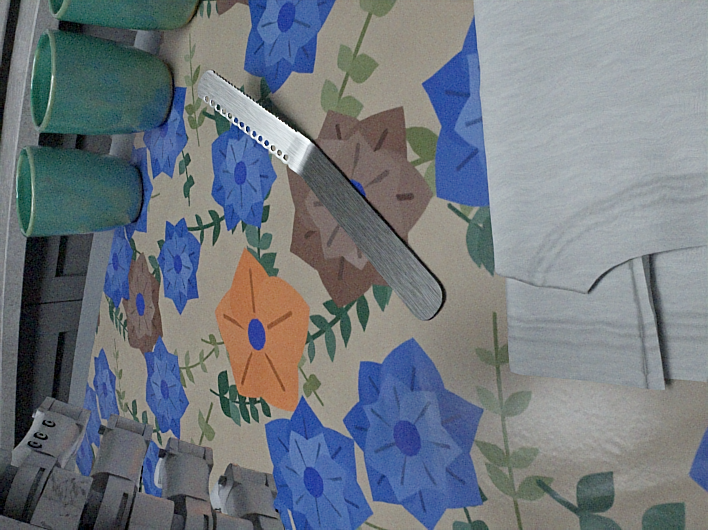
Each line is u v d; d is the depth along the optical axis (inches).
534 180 7.54
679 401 6.70
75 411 6.04
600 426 7.53
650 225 6.46
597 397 7.55
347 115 11.05
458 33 8.94
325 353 11.98
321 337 12.05
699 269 6.38
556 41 7.12
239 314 14.55
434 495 9.90
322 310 11.97
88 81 14.60
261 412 14.05
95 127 15.72
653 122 6.44
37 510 3.99
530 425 8.38
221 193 14.91
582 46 6.94
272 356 13.51
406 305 10.03
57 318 34.27
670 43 6.19
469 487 9.30
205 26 15.24
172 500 5.18
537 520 8.32
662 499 6.87
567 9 6.98
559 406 8.00
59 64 13.96
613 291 7.13
